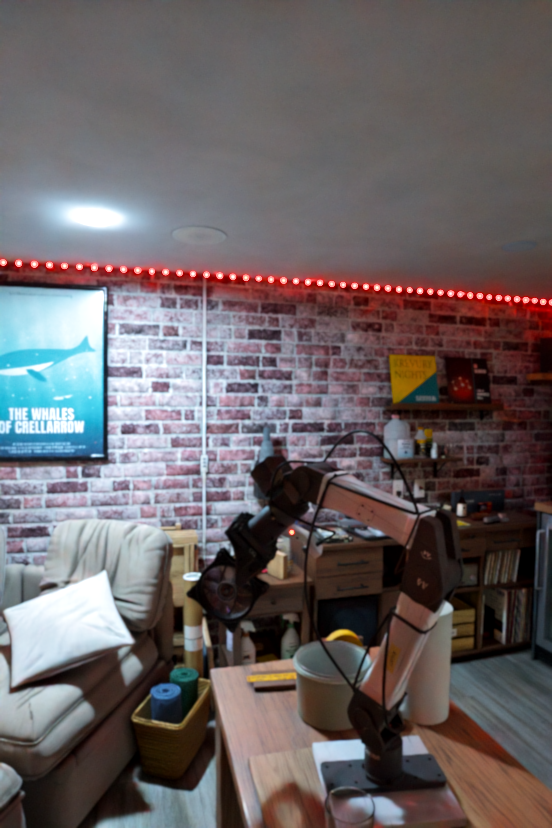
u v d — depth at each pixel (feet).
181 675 6.932
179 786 6.161
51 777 5.112
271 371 9.521
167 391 9.021
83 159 4.756
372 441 10.113
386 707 2.574
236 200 5.778
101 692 5.912
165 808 5.797
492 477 10.933
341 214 6.190
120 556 7.003
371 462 10.128
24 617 6.098
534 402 11.143
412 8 2.854
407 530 2.486
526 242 7.063
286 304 9.553
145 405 8.929
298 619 8.267
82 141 4.417
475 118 4.007
